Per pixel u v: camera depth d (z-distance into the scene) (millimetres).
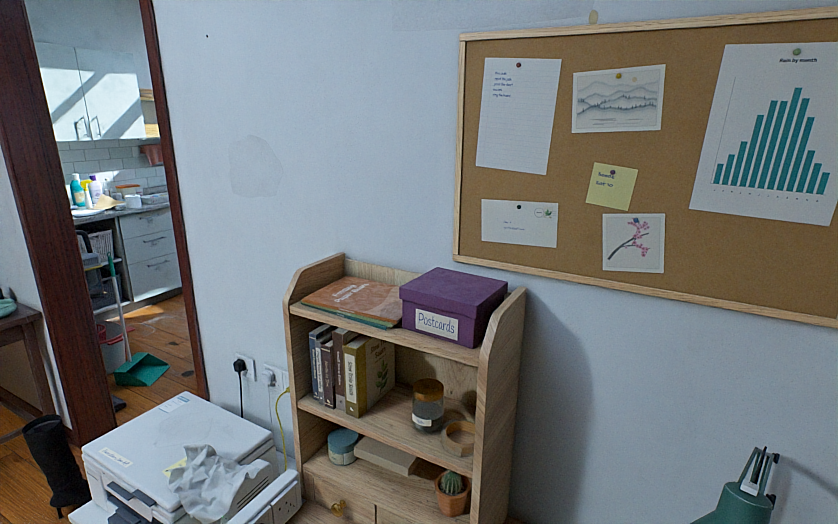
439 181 1020
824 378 765
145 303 4132
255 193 1310
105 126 3820
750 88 712
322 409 1084
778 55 687
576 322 948
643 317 881
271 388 1489
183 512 1136
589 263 901
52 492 2141
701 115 752
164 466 1231
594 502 1033
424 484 1112
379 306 991
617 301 898
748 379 820
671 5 739
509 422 1023
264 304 1414
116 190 4188
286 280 1339
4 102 1932
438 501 1024
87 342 2353
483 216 983
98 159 4075
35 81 2010
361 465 1169
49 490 2152
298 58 1121
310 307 1032
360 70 1046
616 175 836
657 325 872
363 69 1041
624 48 781
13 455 2365
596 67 809
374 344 1064
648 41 762
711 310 821
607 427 973
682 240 811
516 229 955
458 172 982
